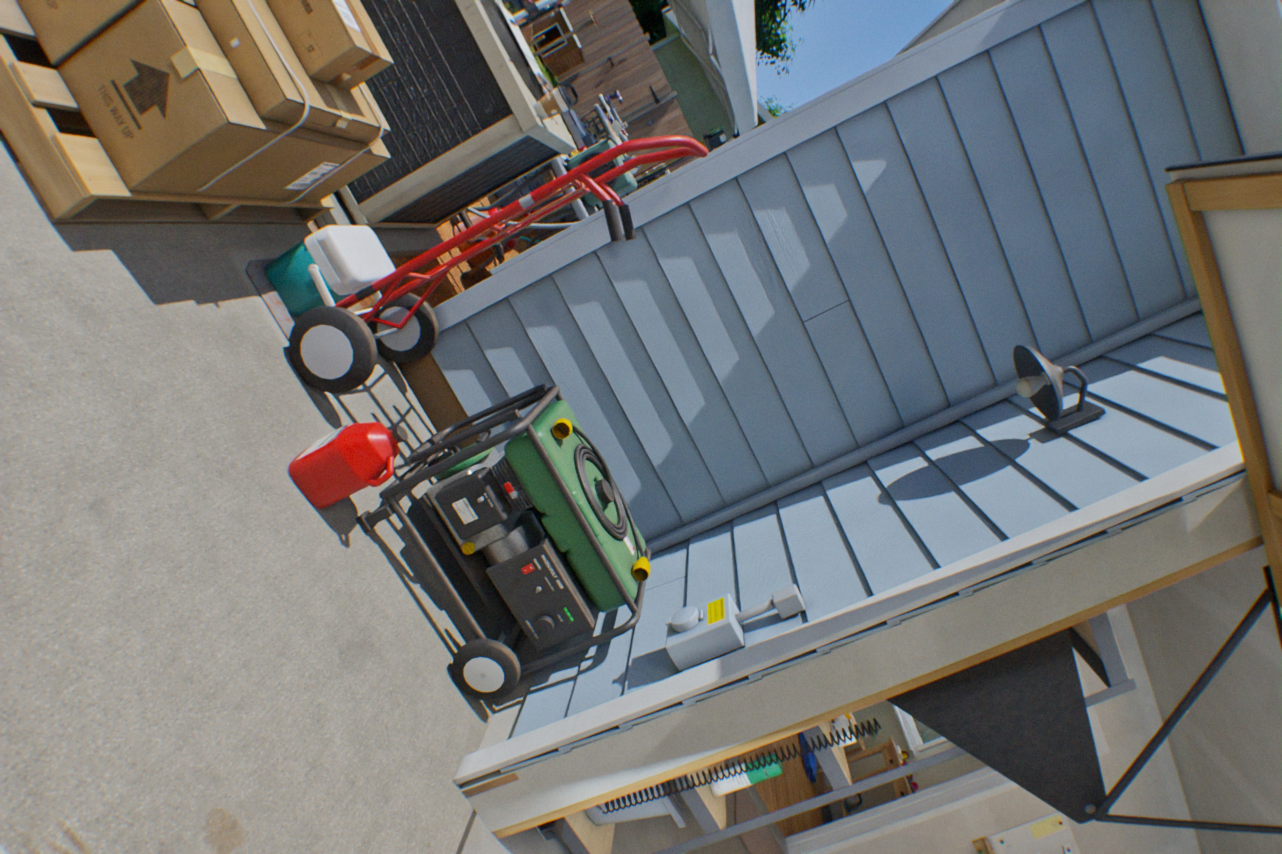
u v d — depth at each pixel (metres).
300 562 1.649
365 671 1.690
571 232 2.339
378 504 2.048
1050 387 2.034
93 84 1.388
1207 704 3.173
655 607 2.233
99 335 1.381
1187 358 2.039
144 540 1.285
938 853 4.290
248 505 1.573
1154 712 3.922
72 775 0.990
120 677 1.128
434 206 2.820
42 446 1.171
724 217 2.325
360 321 1.919
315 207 2.213
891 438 2.465
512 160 2.760
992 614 1.585
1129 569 1.537
